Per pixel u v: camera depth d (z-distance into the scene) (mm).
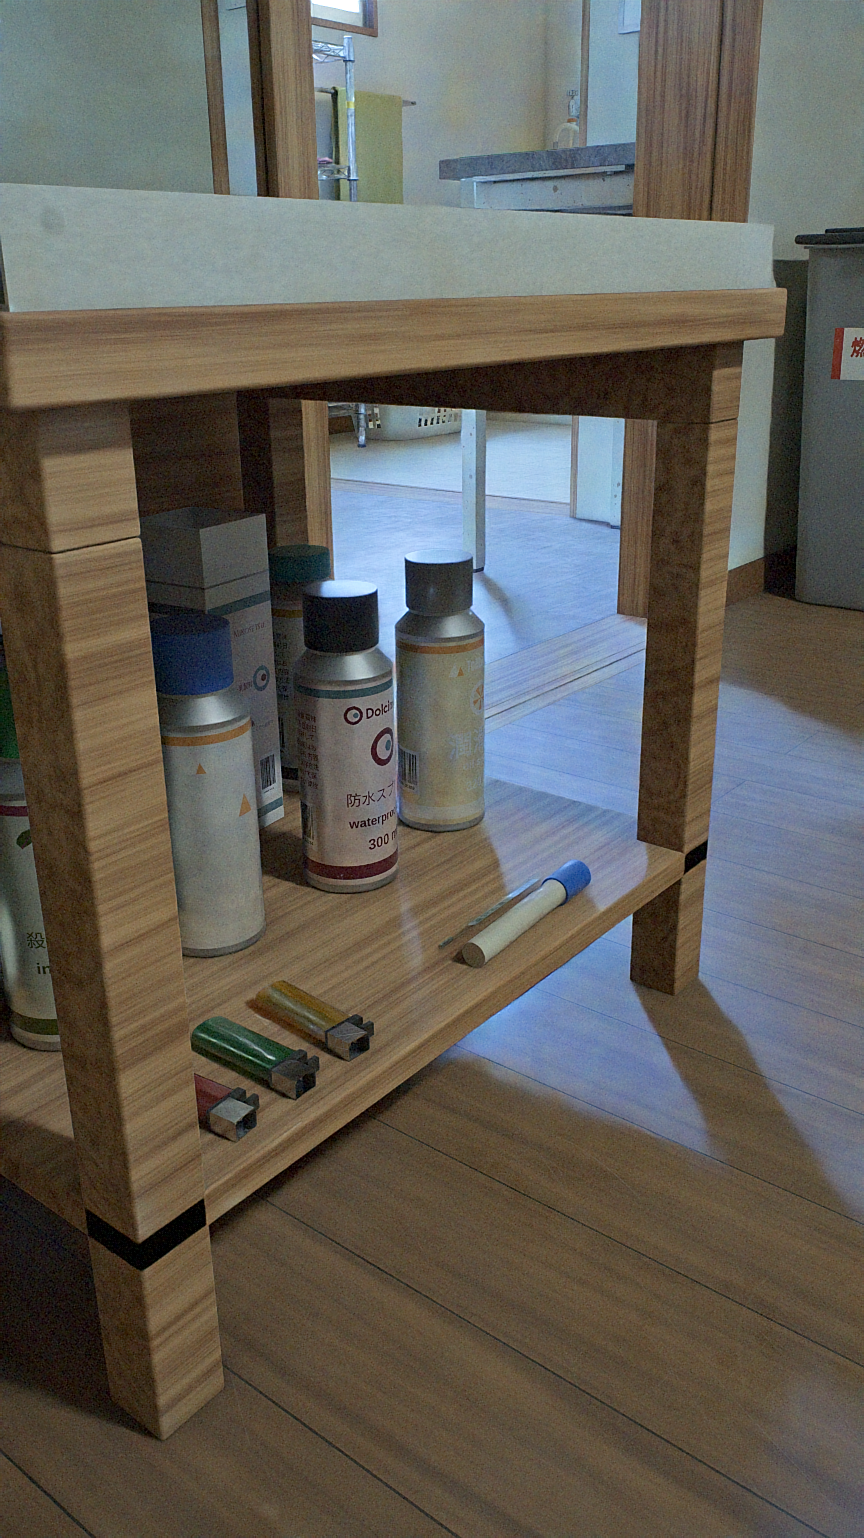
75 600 459
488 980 761
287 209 485
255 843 790
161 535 878
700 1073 876
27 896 661
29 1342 661
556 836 956
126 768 495
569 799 1024
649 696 904
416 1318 672
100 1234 580
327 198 4401
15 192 397
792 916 1089
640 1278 697
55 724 478
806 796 1339
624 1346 653
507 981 764
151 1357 584
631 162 1941
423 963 781
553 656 1855
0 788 642
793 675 1747
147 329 436
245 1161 607
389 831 872
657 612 880
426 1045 708
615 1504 568
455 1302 683
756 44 1695
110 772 489
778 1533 554
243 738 759
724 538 865
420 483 3484
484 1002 748
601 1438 601
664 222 700
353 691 819
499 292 598
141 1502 573
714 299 744
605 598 2188
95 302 428
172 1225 574
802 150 1984
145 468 1083
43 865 515
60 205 410
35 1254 722
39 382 408
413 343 545
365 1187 771
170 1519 565
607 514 2880
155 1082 545
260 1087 663
